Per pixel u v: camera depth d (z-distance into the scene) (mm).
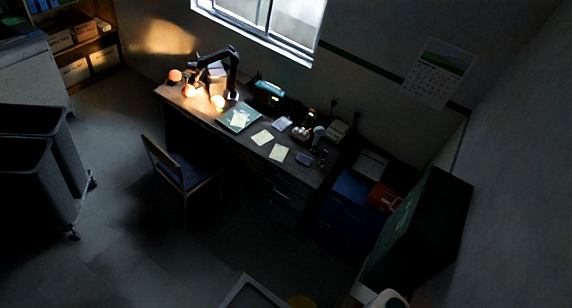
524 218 771
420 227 1058
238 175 3092
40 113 2155
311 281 2536
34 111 2140
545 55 1301
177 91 2608
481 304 738
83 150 2998
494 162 1164
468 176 1355
